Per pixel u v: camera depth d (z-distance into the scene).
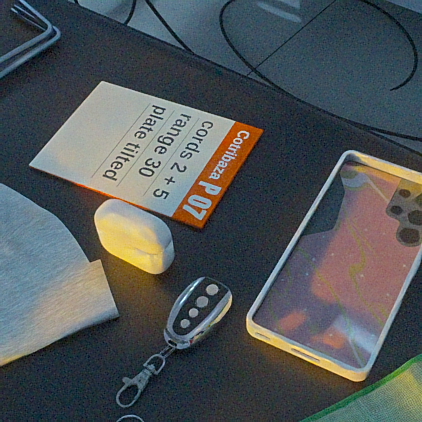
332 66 1.390
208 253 0.480
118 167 0.527
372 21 1.477
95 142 0.545
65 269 0.474
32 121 0.569
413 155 0.535
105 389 0.422
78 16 0.657
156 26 1.494
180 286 0.465
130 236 0.442
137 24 1.502
